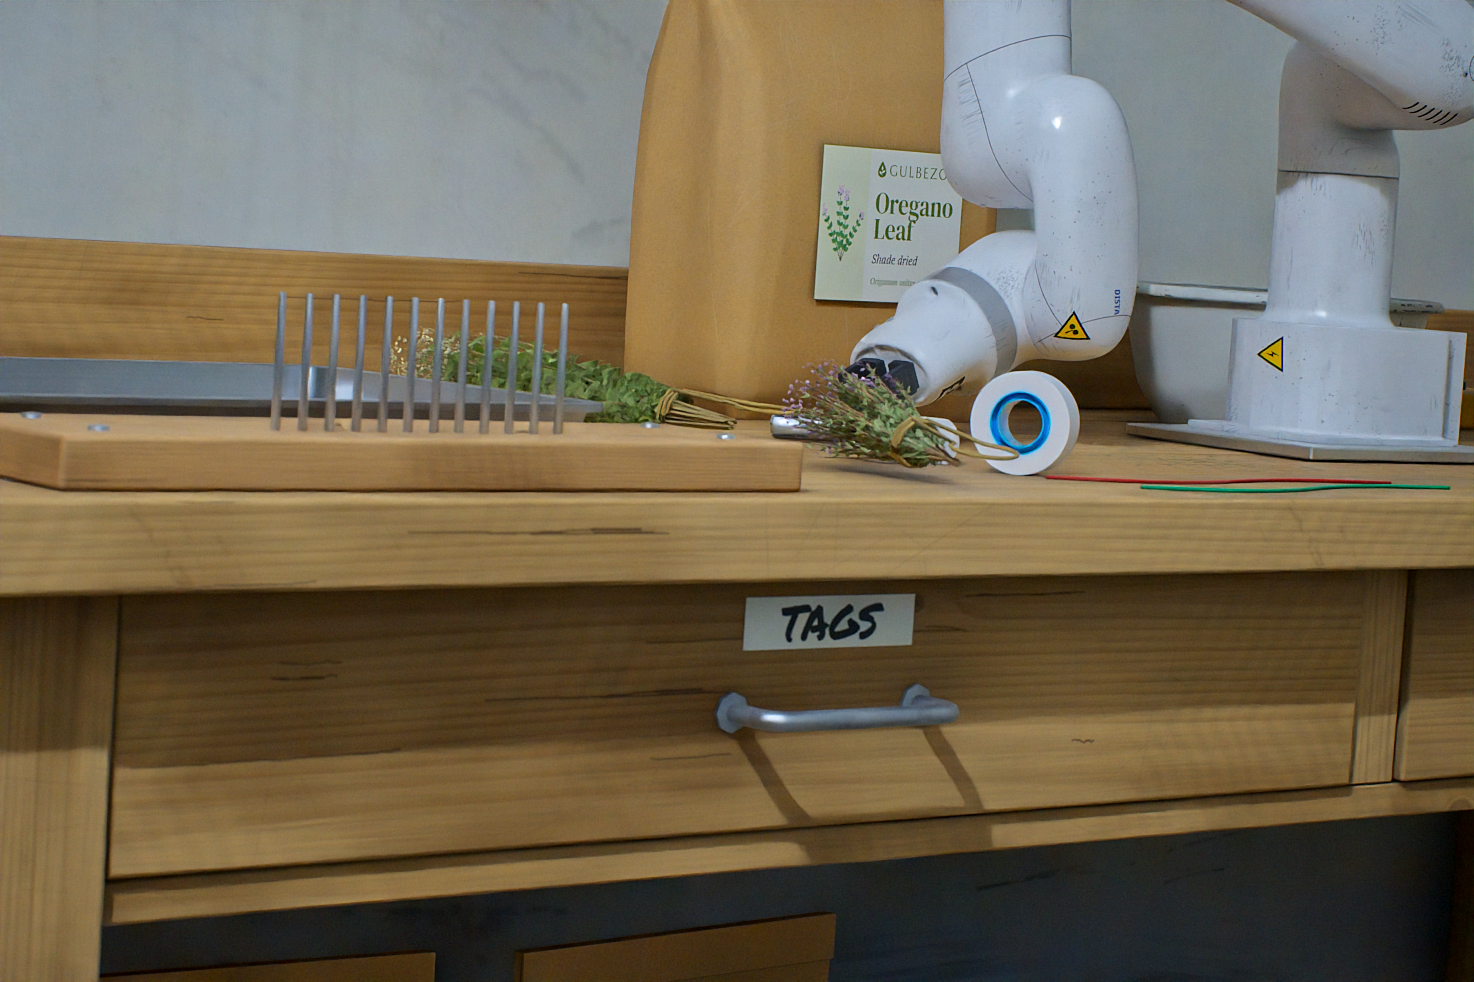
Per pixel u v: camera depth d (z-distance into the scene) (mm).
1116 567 1819
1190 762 1933
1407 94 2211
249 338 2246
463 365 1624
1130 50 2741
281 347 1562
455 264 2339
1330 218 2308
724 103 2274
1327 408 2294
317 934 2354
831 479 1816
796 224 2280
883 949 2674
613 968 2086
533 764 1655
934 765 1814
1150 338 2533
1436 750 2062
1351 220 2307
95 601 1496
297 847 1578
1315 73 2304
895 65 2349
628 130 2447
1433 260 2987
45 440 1474
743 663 1728
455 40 2351
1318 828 2969
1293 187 2322
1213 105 2804
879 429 1841
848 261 2312
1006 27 2171
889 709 1742
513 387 1642
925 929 2699
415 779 1614
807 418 1900
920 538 1732
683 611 1702
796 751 1755
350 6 2298
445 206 2359
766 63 2271
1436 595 2048
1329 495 1936
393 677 1601
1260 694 1963
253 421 1614
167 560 1471
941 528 1740
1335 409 2294
